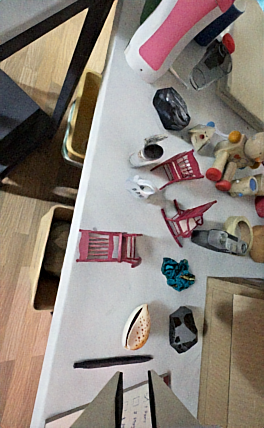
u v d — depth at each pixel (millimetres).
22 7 228
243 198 533
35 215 907
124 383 303
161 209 359
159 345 345
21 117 678
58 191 970
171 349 359
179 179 343
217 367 368
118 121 326
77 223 285
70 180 1006
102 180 303
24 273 868
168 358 354
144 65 332
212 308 400
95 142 301
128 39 348
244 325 274
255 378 261
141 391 310
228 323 367
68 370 259
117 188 317
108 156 311
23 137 766
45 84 966
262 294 329
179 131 407
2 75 654
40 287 732
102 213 300
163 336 351
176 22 263
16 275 851
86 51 468
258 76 548
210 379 374
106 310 294
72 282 269
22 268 865
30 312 872
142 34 297
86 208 286
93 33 424
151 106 368
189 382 379
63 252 834
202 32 432
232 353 270
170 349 358
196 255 413
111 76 323
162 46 296
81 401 266
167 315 359
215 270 446
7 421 804
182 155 307
